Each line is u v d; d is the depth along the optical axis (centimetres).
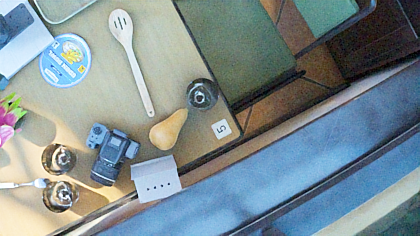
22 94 109.1
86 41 111.5
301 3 127.4
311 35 192.2
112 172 104.1
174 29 113.8
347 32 164.1
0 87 68.3
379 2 133.2
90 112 110.5
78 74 110.8
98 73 111.3
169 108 112.4
